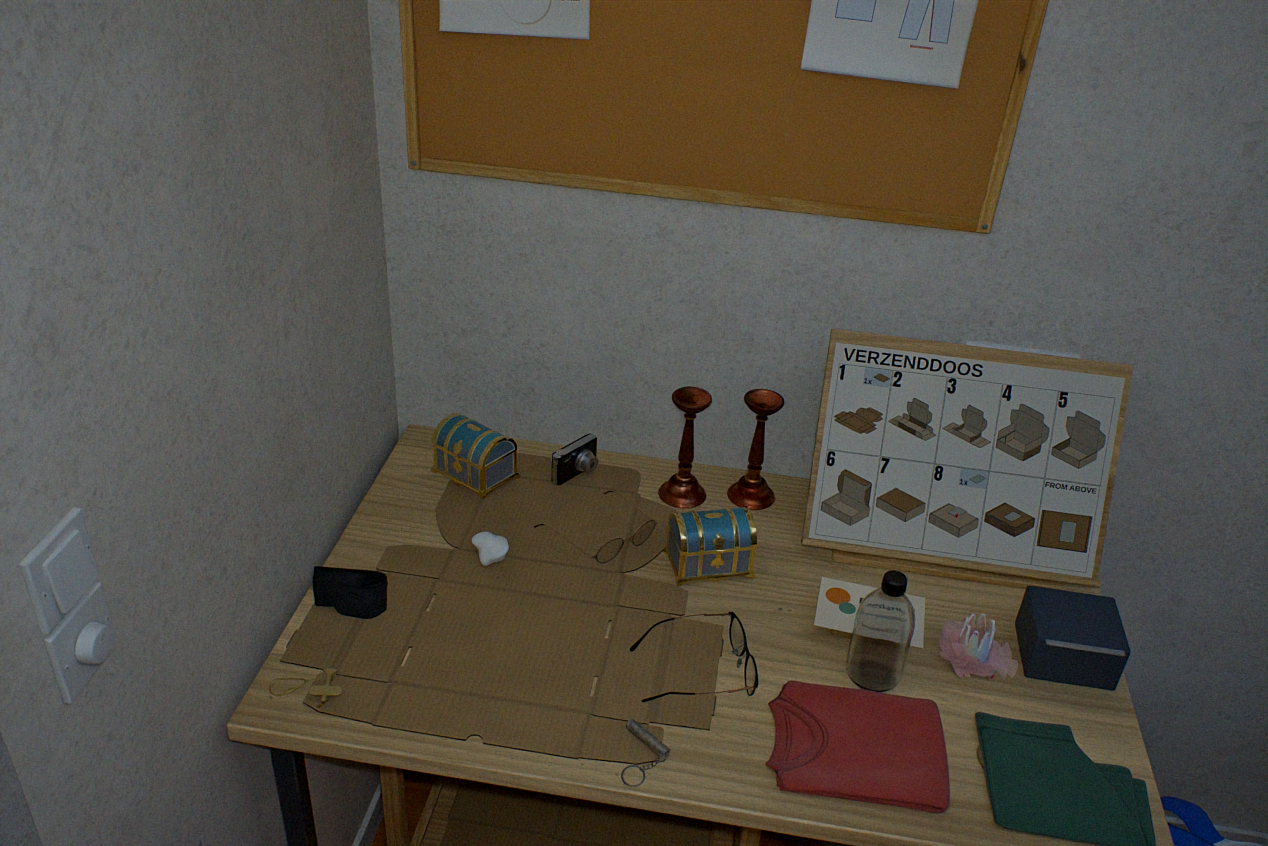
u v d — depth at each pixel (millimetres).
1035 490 1668
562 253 1736
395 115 1658
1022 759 1386
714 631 1560
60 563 1007
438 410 1935
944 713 1461
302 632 1515
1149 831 1319
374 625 1533
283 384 1464
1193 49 1440
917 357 1672
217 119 1205
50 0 915
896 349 1675
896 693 1485
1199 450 1746
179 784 1325
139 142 1066
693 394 1746
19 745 1007
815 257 1673
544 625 1551
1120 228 1578
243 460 1377
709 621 1581
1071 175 1549
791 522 1781
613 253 1722
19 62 888
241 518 1393
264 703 1412
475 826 2050
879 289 1685
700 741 1399
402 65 1602
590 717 1418
